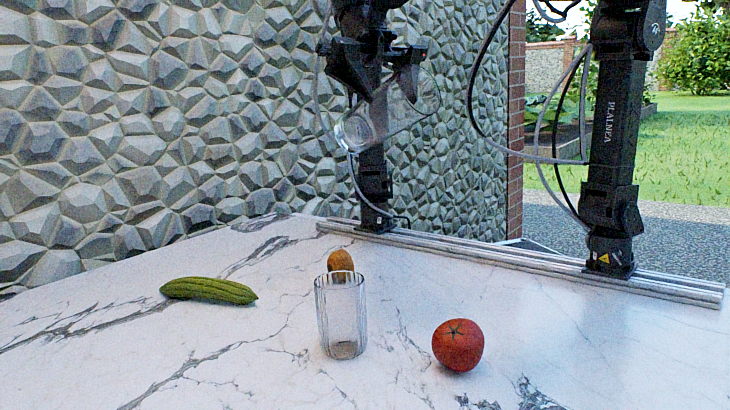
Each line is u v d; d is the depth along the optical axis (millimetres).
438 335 637
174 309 859
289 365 676
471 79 743
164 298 905
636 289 822
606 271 843
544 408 566
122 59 1147
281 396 613
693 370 619
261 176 1498
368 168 1082
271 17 1468
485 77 2586
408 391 609
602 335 707
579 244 3647
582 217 843
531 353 673
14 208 1010
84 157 1104
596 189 813
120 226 1182
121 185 1174
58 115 1056
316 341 733
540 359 659
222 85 1361
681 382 598
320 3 1617
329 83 1687
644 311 767
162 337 768
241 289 850
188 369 680
